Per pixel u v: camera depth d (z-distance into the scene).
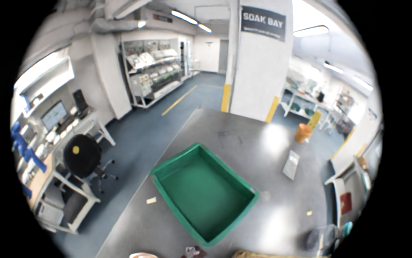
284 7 0.228
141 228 0.268
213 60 5.367
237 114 0.973
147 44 2.132
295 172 0.438
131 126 2.095
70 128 0.757
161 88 2.919
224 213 0.343
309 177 0.378
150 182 0.456
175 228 0.293
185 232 0.281
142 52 2.127
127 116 2.407
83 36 0.681
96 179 1.057
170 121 2.219
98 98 1.658
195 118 0.871
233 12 0.434
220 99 3.026
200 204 0.381
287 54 0.469
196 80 4.555
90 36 0.841
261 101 0.796
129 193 1.033
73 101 1.046
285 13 0.261
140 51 2.055
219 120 0.849
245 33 0.517
